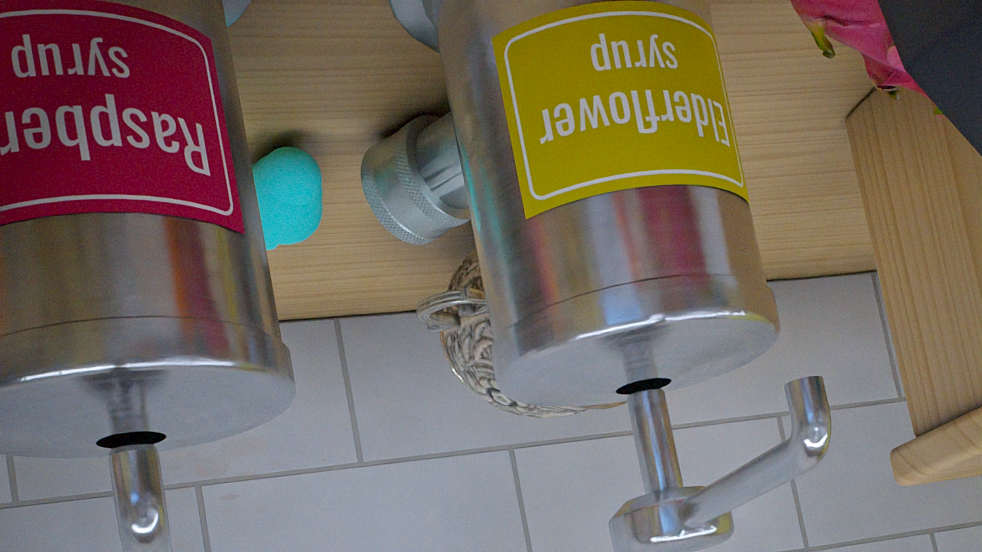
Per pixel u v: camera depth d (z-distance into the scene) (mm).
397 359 656
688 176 344
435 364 662
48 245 295
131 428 319
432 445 653
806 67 485
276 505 625
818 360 726
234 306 313
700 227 343
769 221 636
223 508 618
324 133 464
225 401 322
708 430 699
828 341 731
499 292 357
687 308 334
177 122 312
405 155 449
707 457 695
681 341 347
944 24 54
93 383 295
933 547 724
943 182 476
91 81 303
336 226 544
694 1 364
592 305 335
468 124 363
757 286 351
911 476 508
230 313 311
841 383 728
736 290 343
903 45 56
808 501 708
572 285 338
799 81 495
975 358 471
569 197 340
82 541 597
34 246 295
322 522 630
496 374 365
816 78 495
